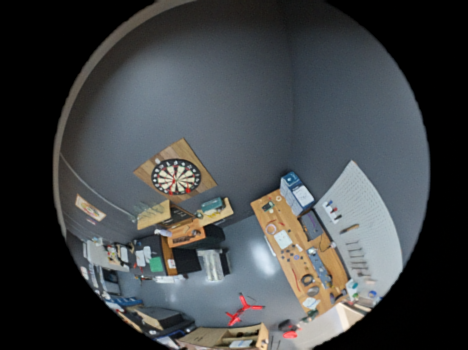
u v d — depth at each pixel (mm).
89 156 306
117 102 287
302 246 994
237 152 913
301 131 824
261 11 169
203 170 890
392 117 118
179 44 254
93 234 729
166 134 581
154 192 852
